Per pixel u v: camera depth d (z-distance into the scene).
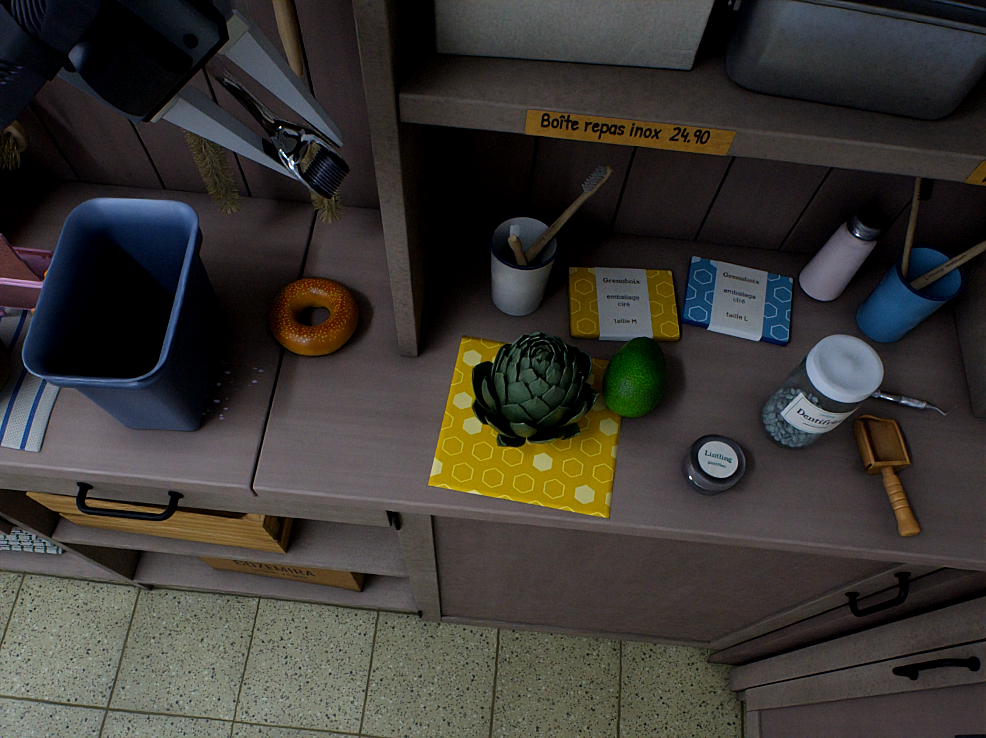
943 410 0.721
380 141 0.460
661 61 0.437
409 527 0.819
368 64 0.407
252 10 0.578
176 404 0.620
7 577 1.513
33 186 0.787
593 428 0.698
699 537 0.673
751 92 0.439
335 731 1.424
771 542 0.666
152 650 1.468
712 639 1.354
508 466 0.679
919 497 0.684
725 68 0.446
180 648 1.472
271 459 0.674
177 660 1.463
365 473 0.672
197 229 0.595
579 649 1.501
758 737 1.313
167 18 0.276
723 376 0.726
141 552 1.441
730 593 0.995
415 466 0.676
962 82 0.405
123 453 0.671
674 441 0.696
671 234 0.782
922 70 0.403
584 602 1.144
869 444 0.673
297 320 0.706
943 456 0.702
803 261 0.786
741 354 0.737
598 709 1.457
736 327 0.737
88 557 1.247
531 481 0.675
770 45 0.405
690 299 0.749
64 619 1.485
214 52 0.304
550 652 1.497
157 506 1.141
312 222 0.782
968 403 0.726
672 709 1.462
